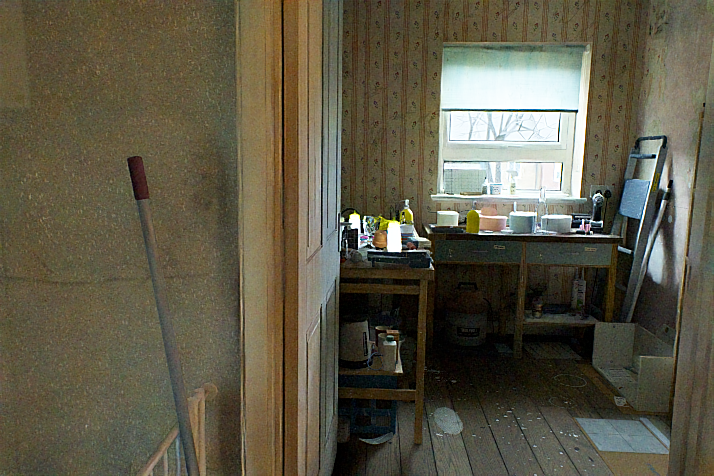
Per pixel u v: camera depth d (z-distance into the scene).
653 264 3.524
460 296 3.623
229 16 1.137
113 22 1.148
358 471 2.241
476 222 3.430
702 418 1.221
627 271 3.631
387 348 2.486
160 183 1.192
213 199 1.193
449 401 2.895
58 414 1.278
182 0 1.136
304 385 1.453
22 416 1.282
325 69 1.682
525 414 2.769
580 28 3.730
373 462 2.308
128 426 1.276
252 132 1.154
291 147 1.276
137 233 1.210
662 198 3.343
